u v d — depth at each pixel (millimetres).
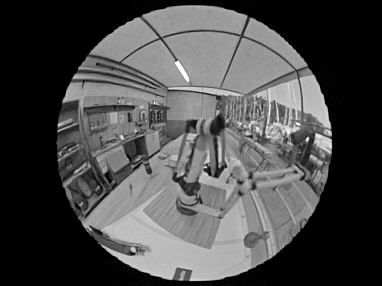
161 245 110
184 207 288
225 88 2761
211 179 602
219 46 603
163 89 2999
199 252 96
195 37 448
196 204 293
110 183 799
